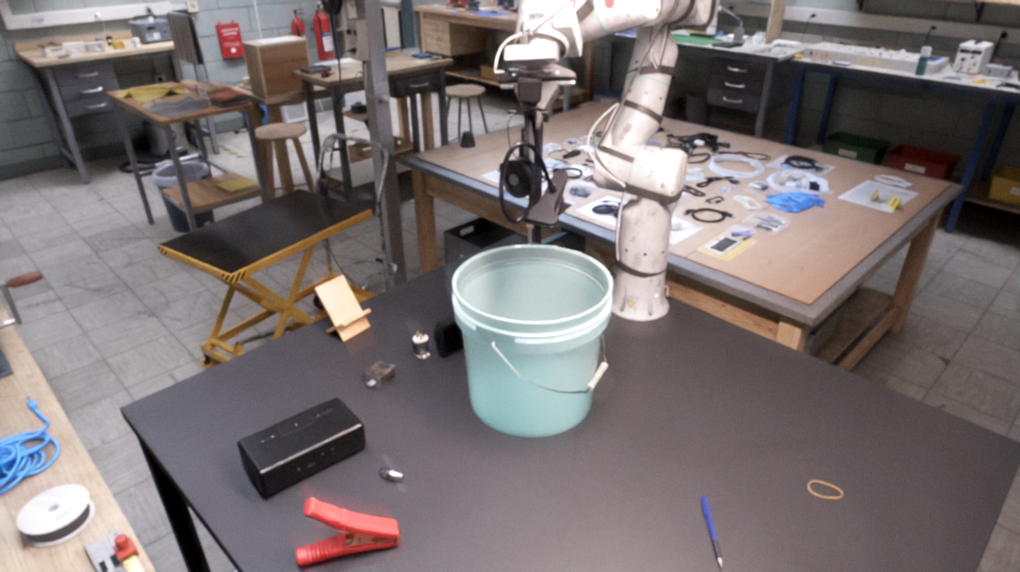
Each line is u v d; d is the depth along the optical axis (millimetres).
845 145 4581
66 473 1139
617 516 1120
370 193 4714
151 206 4521
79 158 4810
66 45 4796
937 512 1122
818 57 4367
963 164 4484
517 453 1252
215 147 5483
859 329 2854
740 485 1179
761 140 3315
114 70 5264
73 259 3825
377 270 3693
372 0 2750
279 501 1150
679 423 1324
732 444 1271
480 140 3328
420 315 1684
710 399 1389
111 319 3252
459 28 6844
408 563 1039
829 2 4734
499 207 2801
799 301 1948
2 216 4383
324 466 1209
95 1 5016
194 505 1142
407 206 4501
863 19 4566
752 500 1149
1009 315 3256
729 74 4764
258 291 2498
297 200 2929
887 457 1237
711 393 1406
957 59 3998
